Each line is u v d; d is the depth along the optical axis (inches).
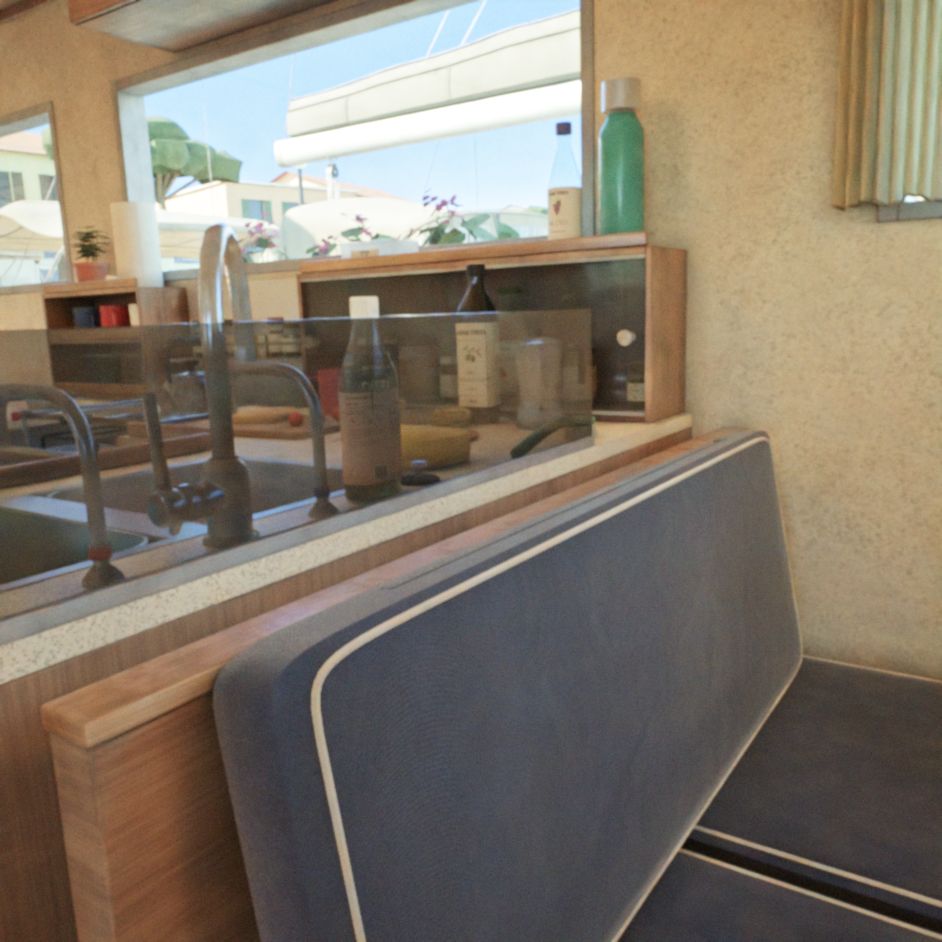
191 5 73.97
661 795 36.84
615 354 64.66
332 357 77.46
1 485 42.14
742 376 59.93
